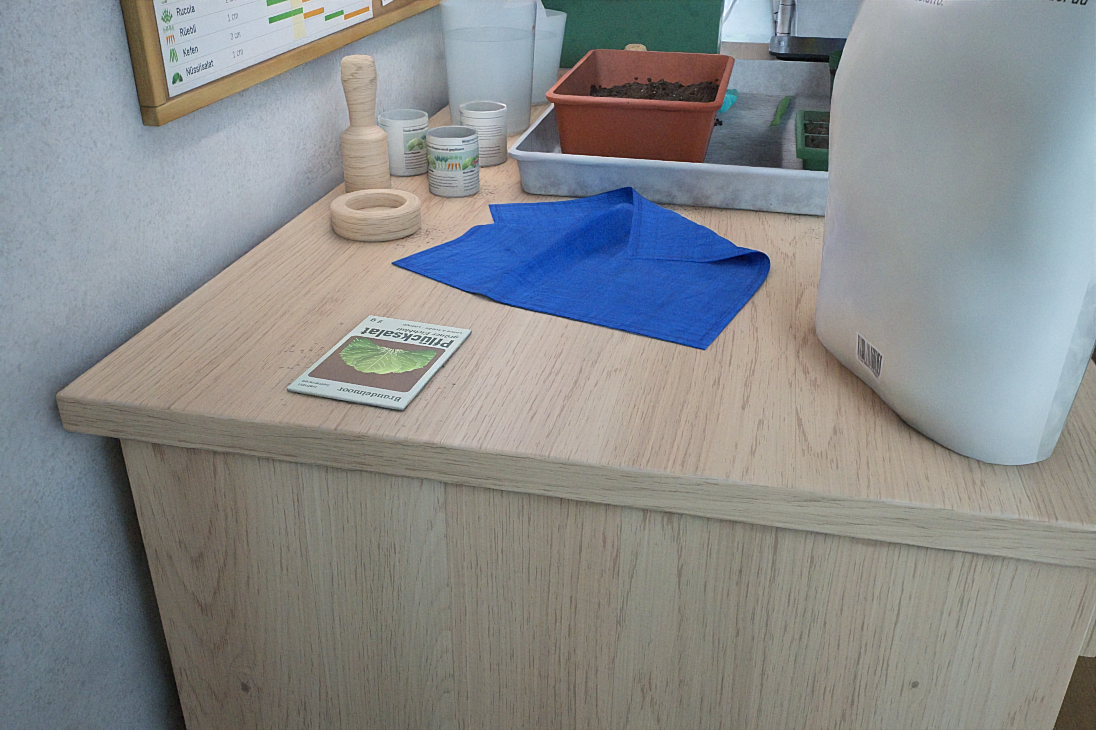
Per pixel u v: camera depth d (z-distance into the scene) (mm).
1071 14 460
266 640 692
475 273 789
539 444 566
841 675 594
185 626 704
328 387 617
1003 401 530
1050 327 508
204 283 810
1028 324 510
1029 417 534
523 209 928
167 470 639
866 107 579
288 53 882
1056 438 552
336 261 813
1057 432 549
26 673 648
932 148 538
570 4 1478
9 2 572
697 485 541
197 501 645
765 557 567
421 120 1006
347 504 618
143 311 732
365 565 639
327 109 1002
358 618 662
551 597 617
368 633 667
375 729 710
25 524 632
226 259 840
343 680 694
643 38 1477
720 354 668
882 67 562
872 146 578
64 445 661
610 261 812
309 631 678
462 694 674
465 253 826
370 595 650
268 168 894
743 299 746
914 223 551
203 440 604
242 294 752
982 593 547
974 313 525
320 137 993
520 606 626
